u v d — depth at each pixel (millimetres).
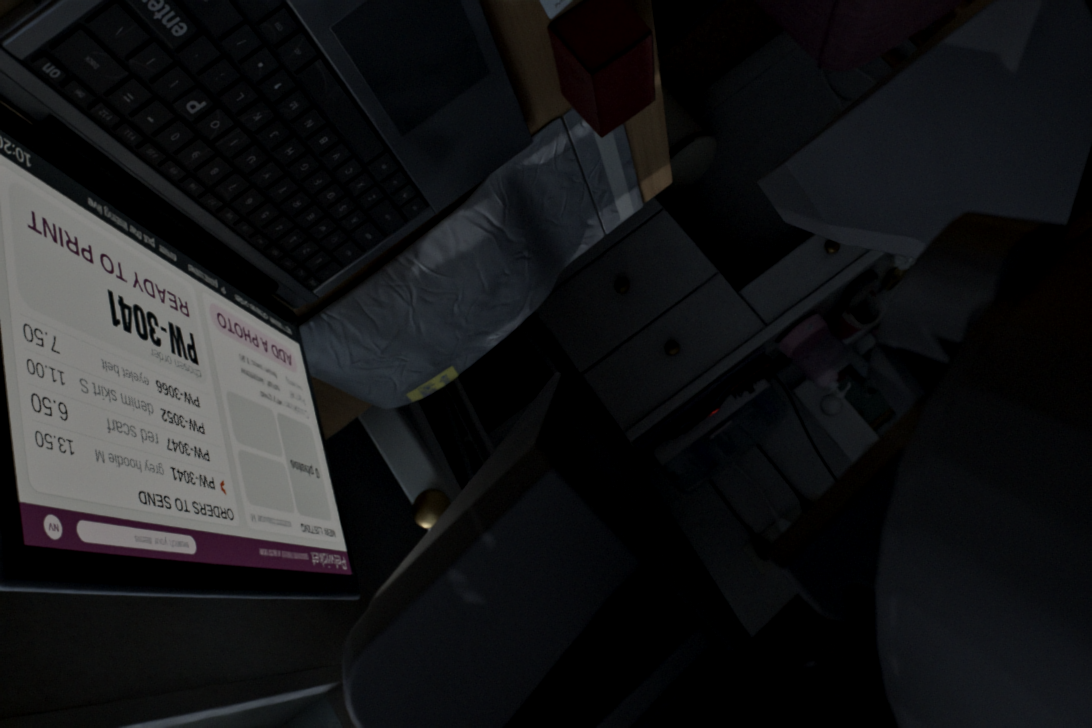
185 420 428
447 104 547
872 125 121
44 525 304
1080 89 91
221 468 446
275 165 498
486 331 781
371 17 454
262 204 520
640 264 1844
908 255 139
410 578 80
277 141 484
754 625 2020
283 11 417
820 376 1856
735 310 1778
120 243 426
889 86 113
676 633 78
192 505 407
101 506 340
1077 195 91
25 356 327
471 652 79
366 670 77
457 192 634
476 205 665
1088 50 86
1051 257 57
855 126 124
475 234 673
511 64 581
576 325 1833
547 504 78
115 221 429
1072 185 102
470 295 709
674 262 1831
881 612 61
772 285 1778
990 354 56
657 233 1856
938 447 57
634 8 614
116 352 390
